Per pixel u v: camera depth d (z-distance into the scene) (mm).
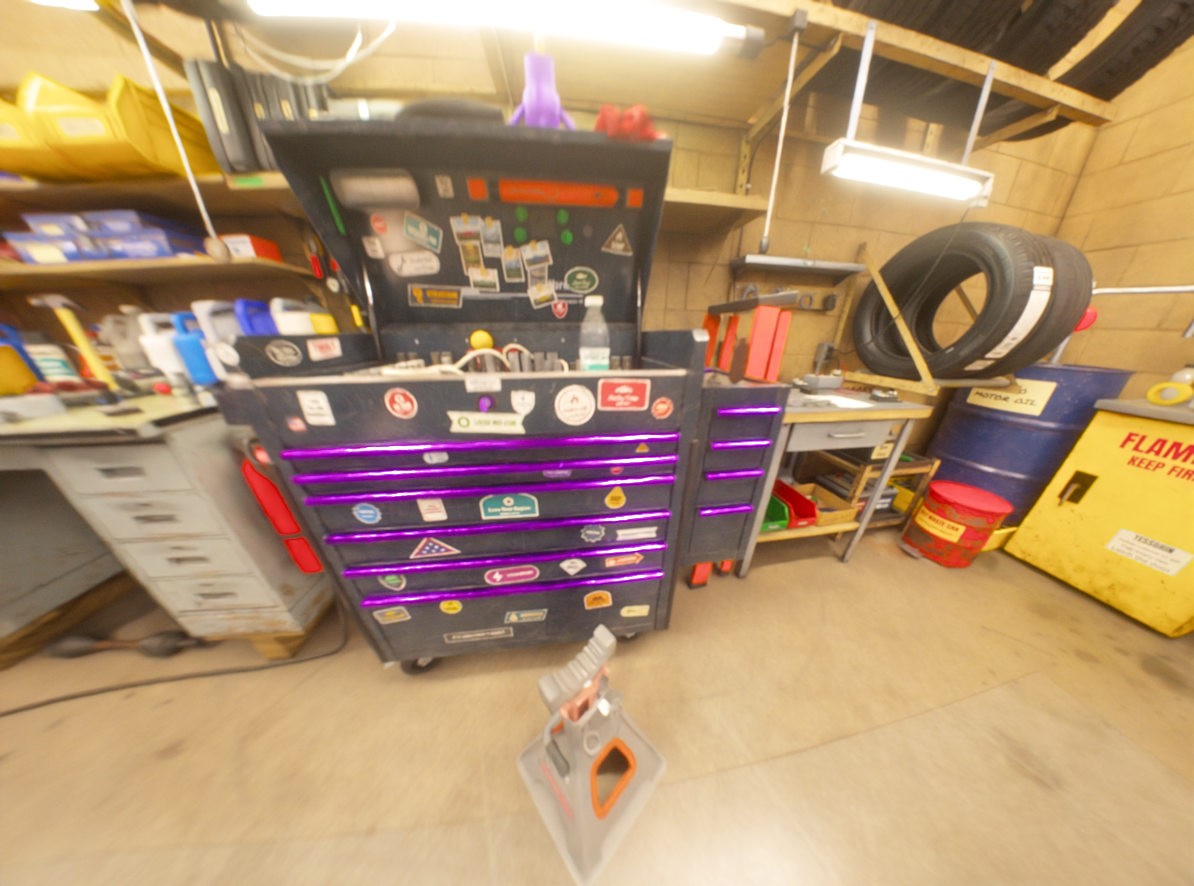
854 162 737
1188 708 720
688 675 929
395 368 607
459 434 557
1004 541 1415
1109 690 788
